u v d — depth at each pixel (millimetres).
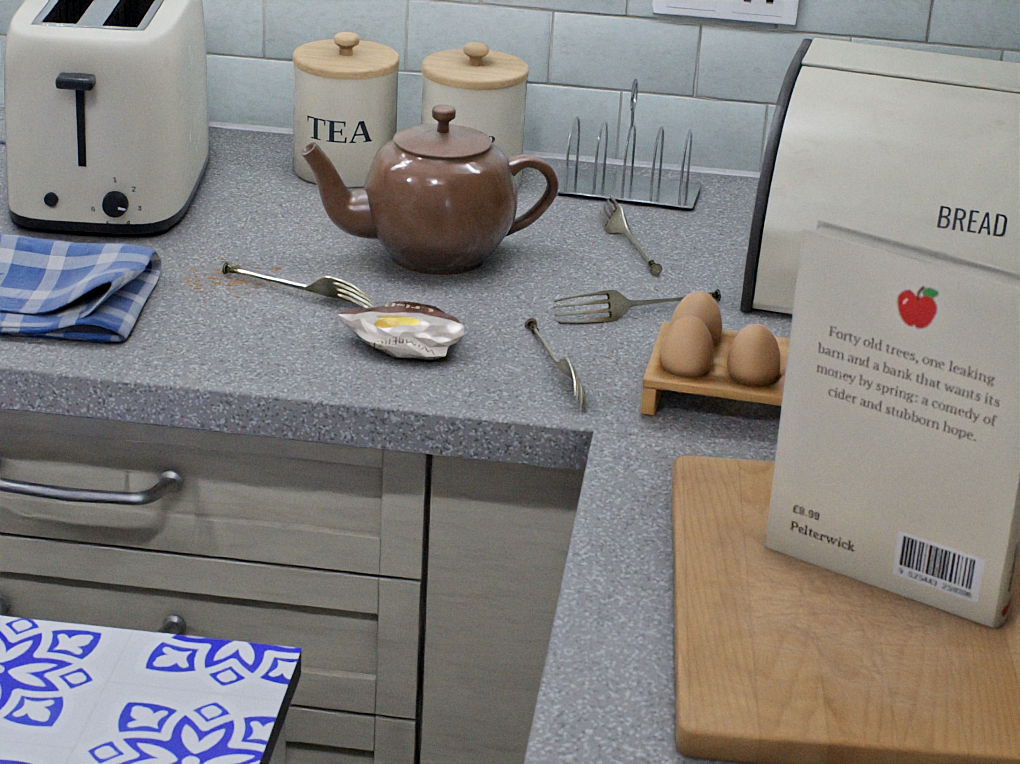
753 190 2188
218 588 1845
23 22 1943
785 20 2142
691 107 2204
